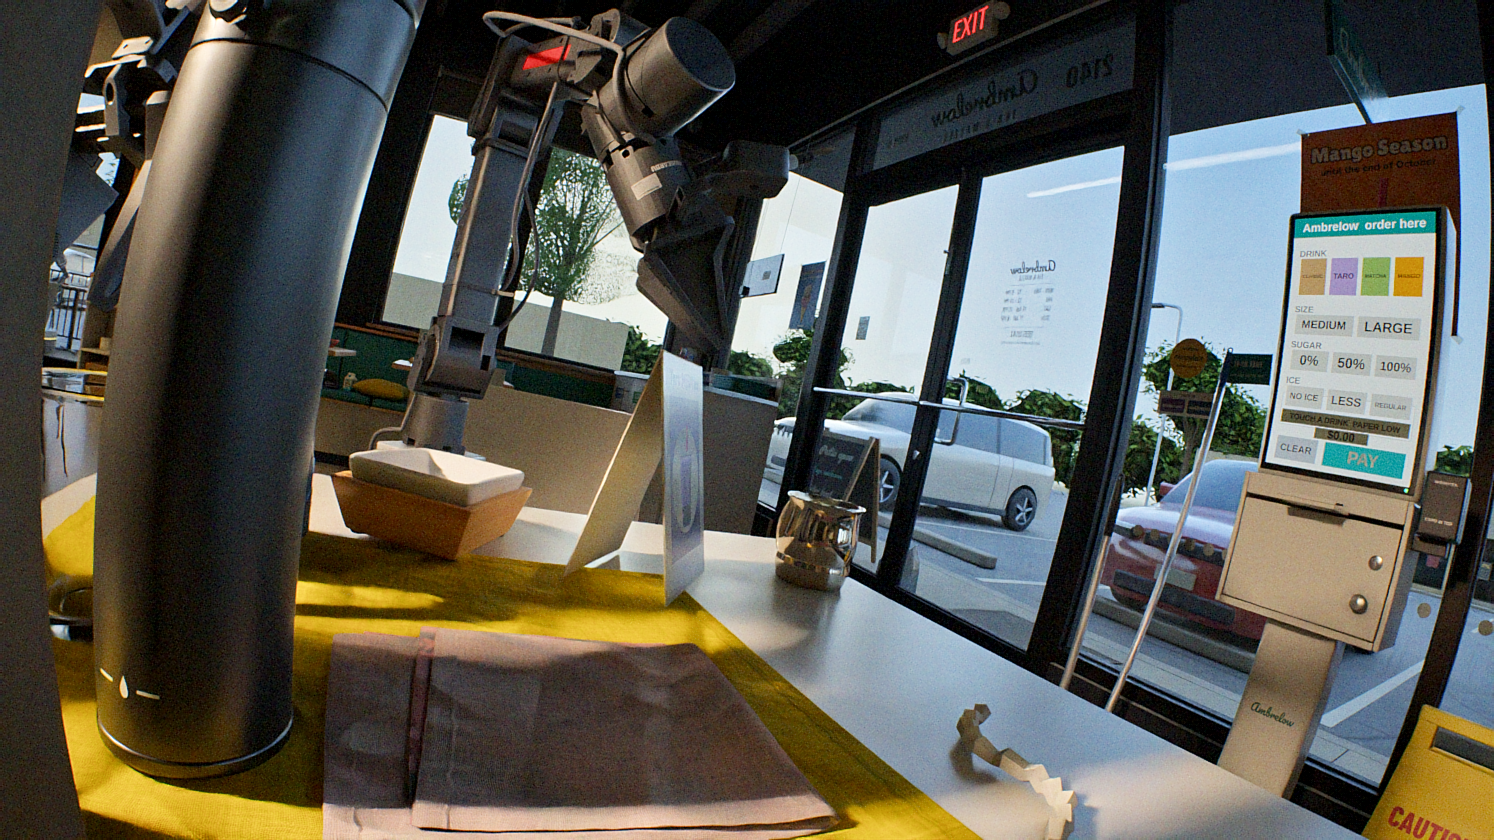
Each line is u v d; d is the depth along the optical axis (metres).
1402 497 0.894
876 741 0.266
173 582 0.122
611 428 1.076
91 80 0.181
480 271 0.640
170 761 0.123
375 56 0.137
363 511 0.359
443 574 0.347
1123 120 1.971
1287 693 1.048
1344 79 1.583
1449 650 0.920
